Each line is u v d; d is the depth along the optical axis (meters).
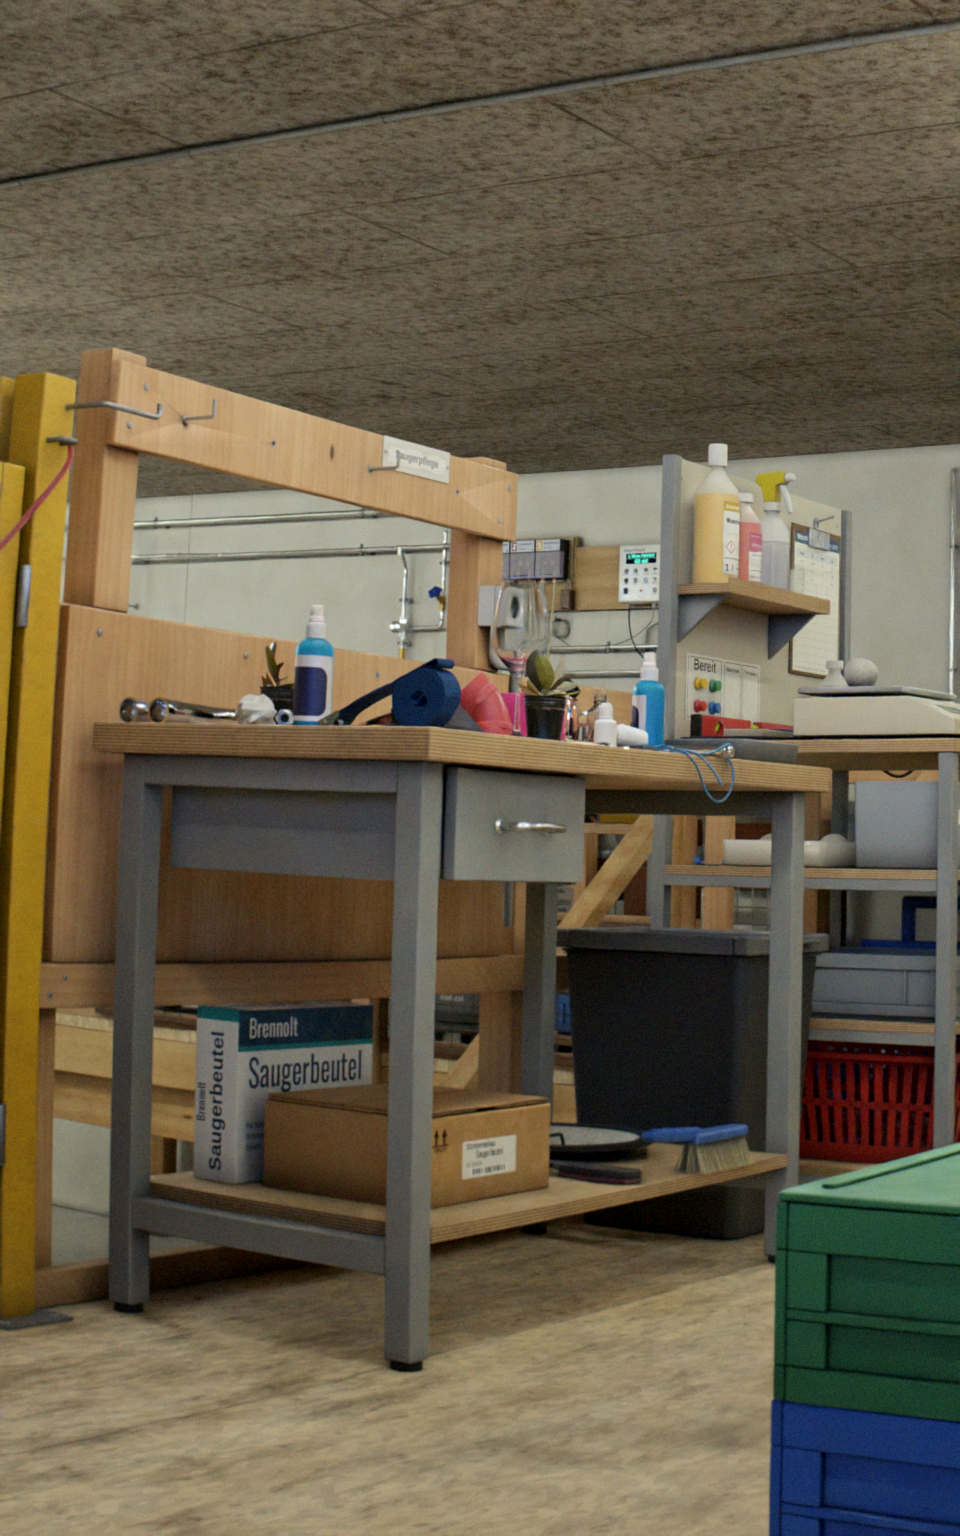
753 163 5.593
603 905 5.815
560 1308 2.973
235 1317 2.773
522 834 2.881
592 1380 2.543
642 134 5.384
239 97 5.153
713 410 8.642
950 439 9.143
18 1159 2.677
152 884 2.899
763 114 5.226
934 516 9.204
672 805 3.648
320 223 6.186
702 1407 2.426
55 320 7.399
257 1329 2.711
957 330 7.287
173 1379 2.399
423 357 7.830
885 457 9.367
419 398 8.535
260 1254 3.102
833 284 6.740
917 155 5.505
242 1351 2.577
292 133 5.363
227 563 10.844
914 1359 1.090
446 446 9.525
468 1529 1.903
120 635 3.053
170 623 3.146
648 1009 3.722
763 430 9.021
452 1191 2.795
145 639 3.096
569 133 5.385
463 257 6.513
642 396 8.409
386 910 3.505
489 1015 3.823
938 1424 1.072
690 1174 3.164
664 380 8.122
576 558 9.889
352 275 6.738
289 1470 2.060
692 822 6.384
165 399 3.183
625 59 4.881
